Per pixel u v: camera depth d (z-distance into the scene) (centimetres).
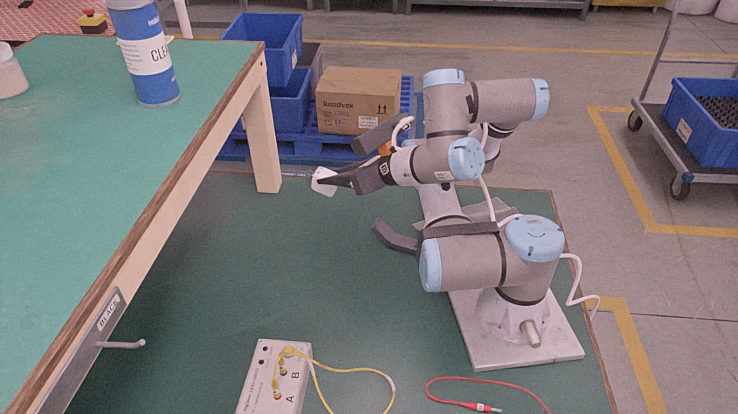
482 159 71.6
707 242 213.1
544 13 431.7
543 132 281.6
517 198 116.9
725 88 246.8
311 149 256.9
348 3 452.1
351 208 114.1
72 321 47.1
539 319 82.3
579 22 414.9
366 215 112.2
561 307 92.3
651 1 420.8
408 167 75.2
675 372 165.5
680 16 425.5
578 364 83.1
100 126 74.5
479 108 70.9
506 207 114.1
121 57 93.7
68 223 57.8
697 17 423.5
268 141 108.5
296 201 116.1
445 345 85.9
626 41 383.4
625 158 261.7
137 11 69.6
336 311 91.5
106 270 52.1
